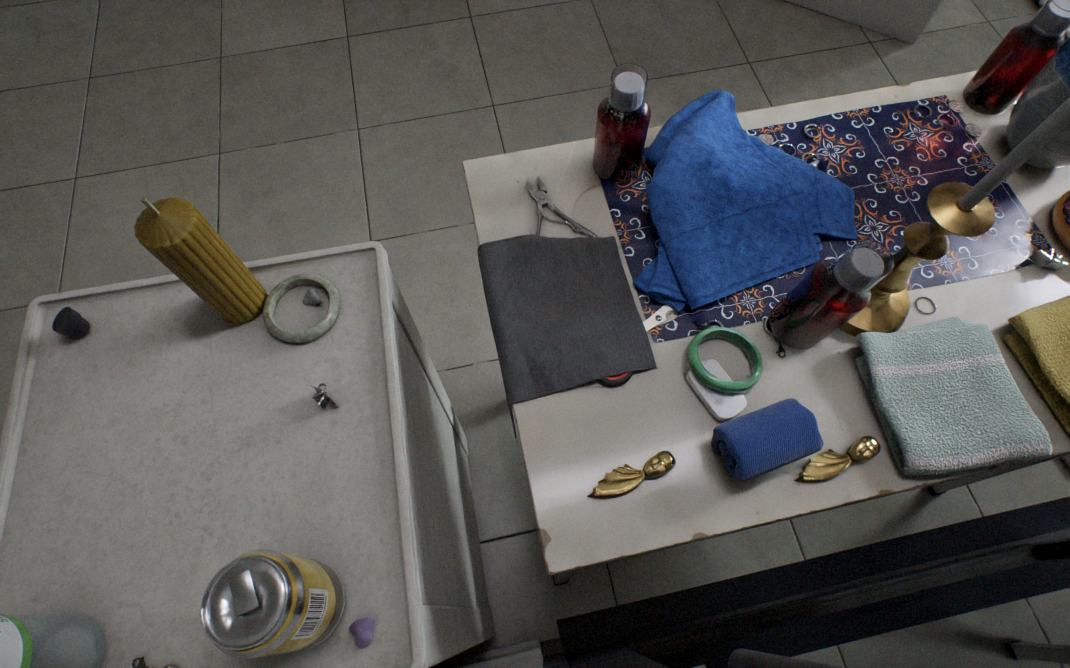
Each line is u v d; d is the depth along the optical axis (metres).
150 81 1.847
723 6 1.950
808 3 1.922
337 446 0.539
